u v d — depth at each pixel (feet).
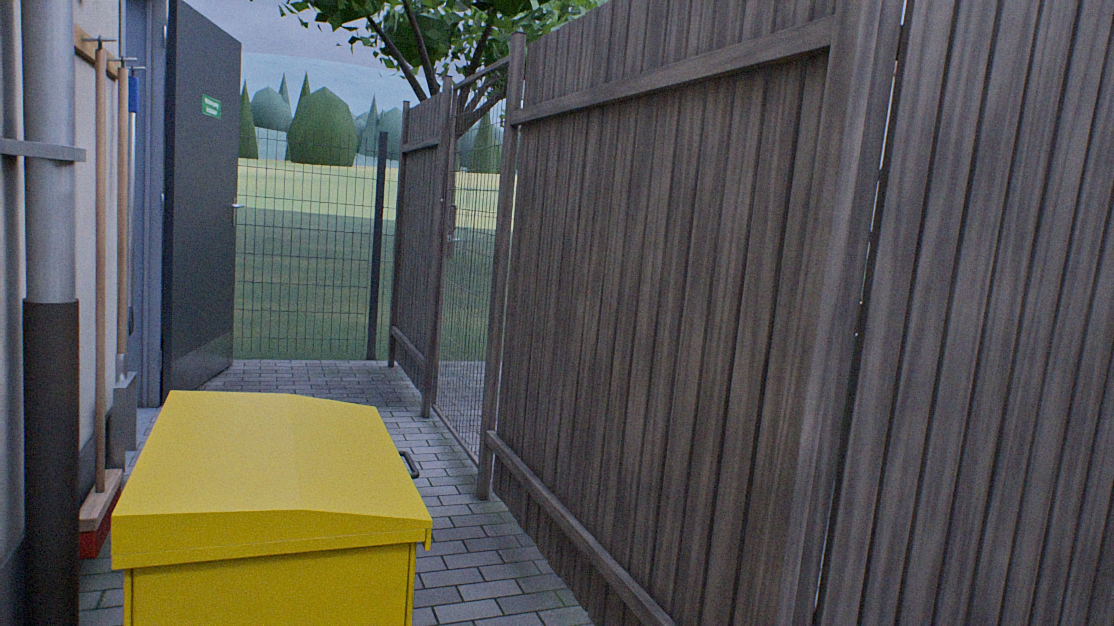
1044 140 4.375
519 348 8.604
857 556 4.308
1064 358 4.789
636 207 6.017
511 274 8.968
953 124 4.060
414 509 4.705
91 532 6.412
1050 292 4.620
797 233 4.190
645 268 5.843
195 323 13.031
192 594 4.139
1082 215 4.626
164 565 4.056
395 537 4.518
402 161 15.948
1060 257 4.603
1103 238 4.774
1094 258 4.743
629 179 6.158
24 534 5.126
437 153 13.073
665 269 5.553
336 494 4.616
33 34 4.663
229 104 14.029
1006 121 4.217
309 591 4.406
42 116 4.737
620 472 6.184
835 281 3.845
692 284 5.198
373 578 4.556
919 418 4.333
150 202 11.583
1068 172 4.502
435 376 12.840
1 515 4.903
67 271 4.977
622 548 6.046
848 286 4.017
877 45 3.830
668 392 5.452
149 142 11.415
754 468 4.547
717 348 4.887
